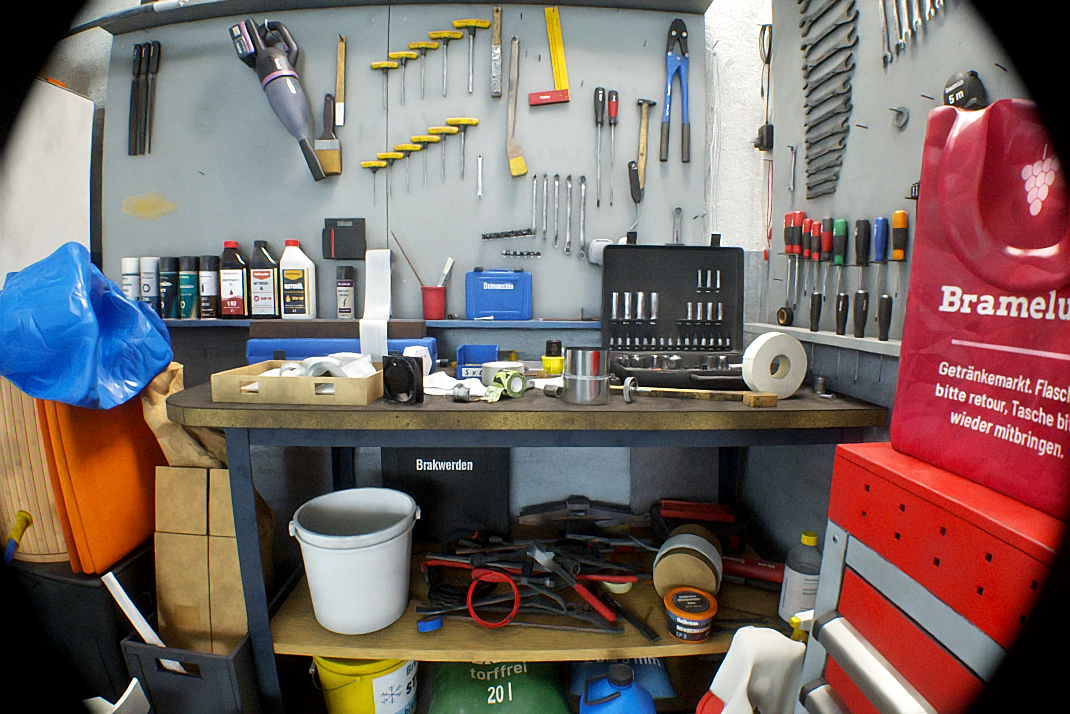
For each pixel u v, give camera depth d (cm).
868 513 45.5
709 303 146.3
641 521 161.0
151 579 107.3
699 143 150.3
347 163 147.8
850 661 42.6
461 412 91.8
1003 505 33.2
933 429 43.8
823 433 98.3
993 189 39.1
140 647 90.8
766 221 151.7
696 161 150.9
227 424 90.8
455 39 144.4
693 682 124.8
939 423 43.3
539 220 151.7
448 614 113.1
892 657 40.0
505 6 143.6
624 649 102.8
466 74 145.8
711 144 153.3
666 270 147.4
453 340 158.4
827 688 48.4
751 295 159.4
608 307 147.3
